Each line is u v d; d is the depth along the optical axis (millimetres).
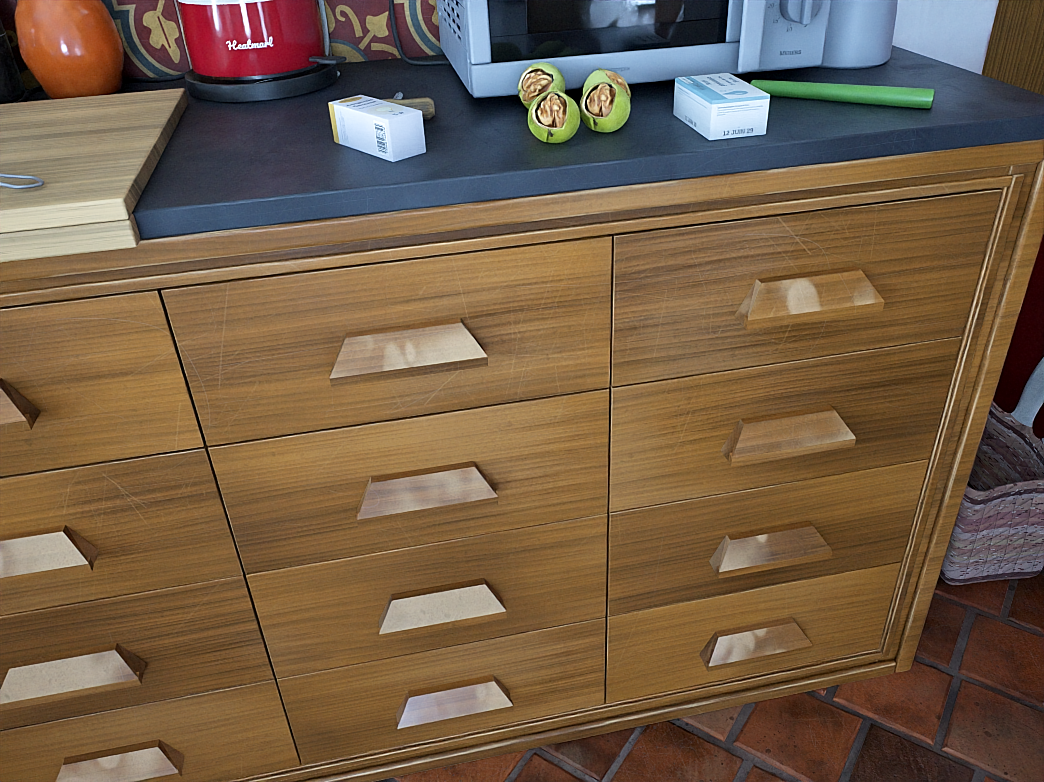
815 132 879
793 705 1351
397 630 1082
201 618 1051
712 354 996
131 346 848
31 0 1056
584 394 989
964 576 1527
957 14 1258
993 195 959
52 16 1057
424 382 938
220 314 849
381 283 866
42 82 1106
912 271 991
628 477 1070
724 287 951
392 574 1076
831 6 1075
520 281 897
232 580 1029
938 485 1191
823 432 1060
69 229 741
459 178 809
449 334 892
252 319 859
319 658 1128
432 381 939
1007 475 1638
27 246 741
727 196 879
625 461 1055
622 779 1257
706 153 845
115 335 839
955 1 1247
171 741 1154
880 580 1277
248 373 889
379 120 841
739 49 995
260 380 896
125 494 936
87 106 1020
